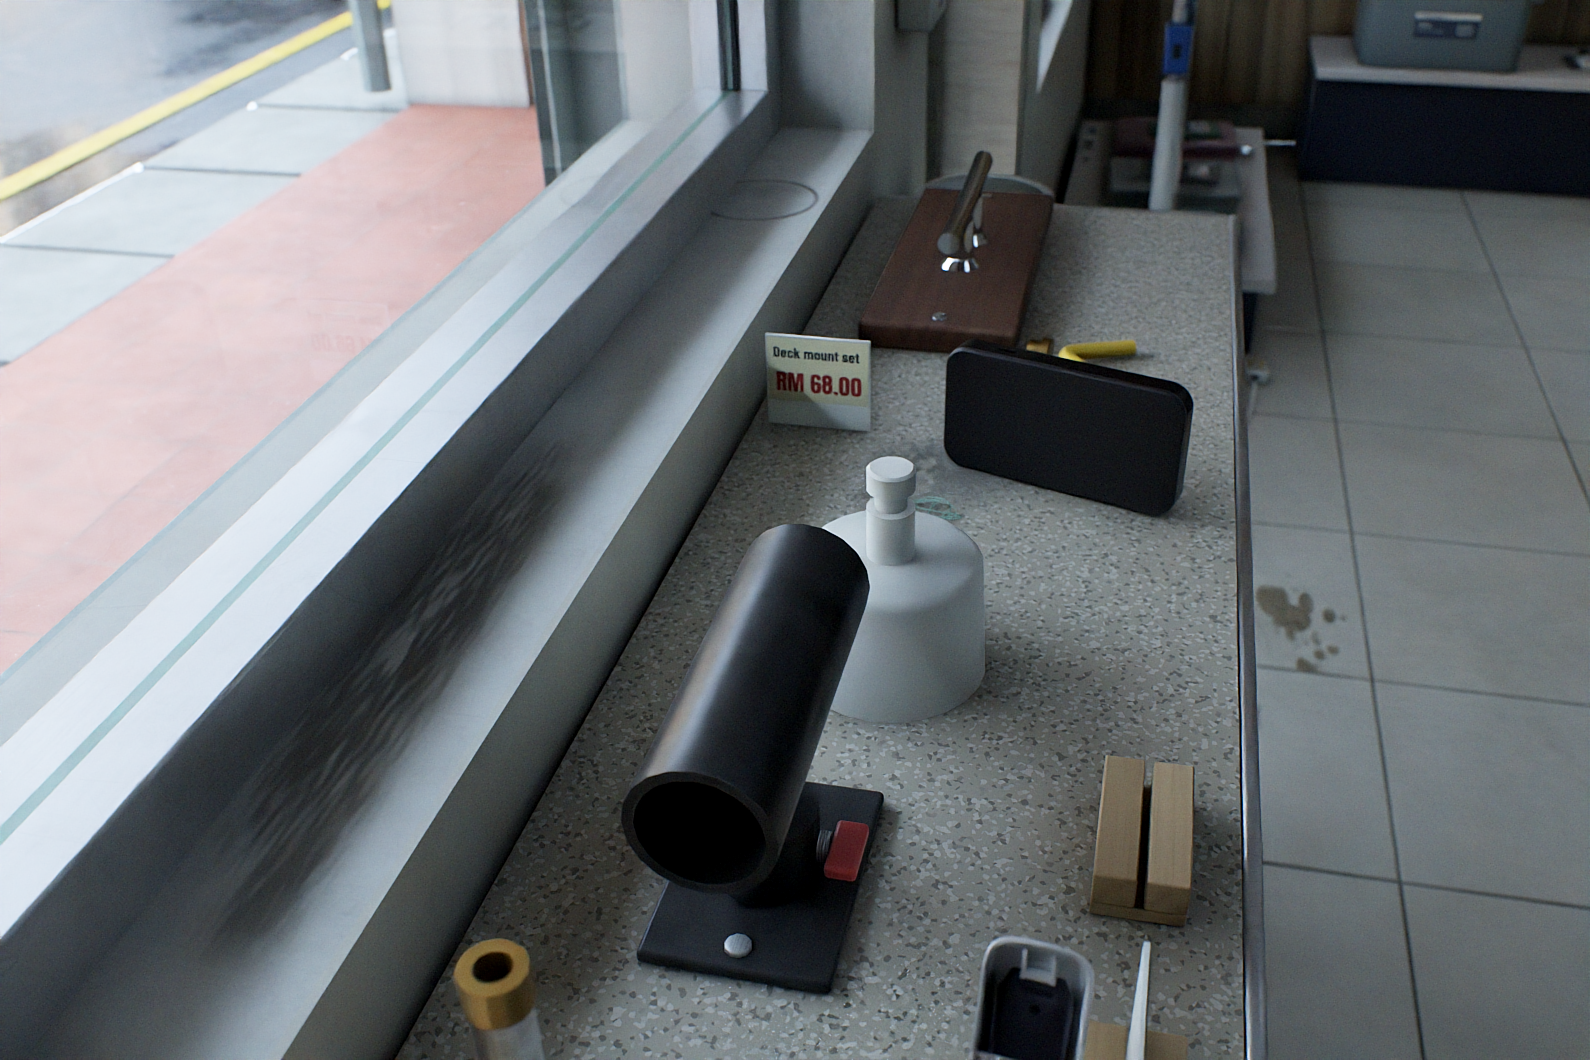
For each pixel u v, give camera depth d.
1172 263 1.040
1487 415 2.721
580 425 0.749
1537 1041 1.541
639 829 0.452
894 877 0.545
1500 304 3.144
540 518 0.672
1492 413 2.727
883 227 1.115
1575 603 2.208
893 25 1.190
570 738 0.631
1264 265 2.943
